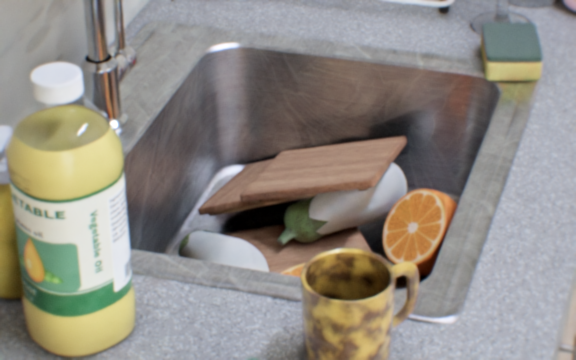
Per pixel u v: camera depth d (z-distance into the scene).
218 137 1.962
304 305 1.327
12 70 1.675
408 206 1.776
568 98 1.789
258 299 1.461
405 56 1.881
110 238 1.343
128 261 1.381
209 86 1.924
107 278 1.359
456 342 1.400
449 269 1.494
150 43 1.922
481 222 1.561
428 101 1.878
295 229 1.792
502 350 1.389
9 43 1.659
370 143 1.863
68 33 1.805
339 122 1.927
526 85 1.811
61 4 1.774
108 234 1.339
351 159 1.815
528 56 1.804
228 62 1.927
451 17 1.978
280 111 1.945
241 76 1.937
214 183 1.963
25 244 1.346
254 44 1.916
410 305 1.387
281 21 1.976
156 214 1.796
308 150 1.895
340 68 1.893
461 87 1.856
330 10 2.002
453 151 1.898
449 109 1.874
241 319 1.434
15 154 1.303
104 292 1.364
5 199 1.430
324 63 1.896
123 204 1.348
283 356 1.386
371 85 1.891
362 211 1.809
